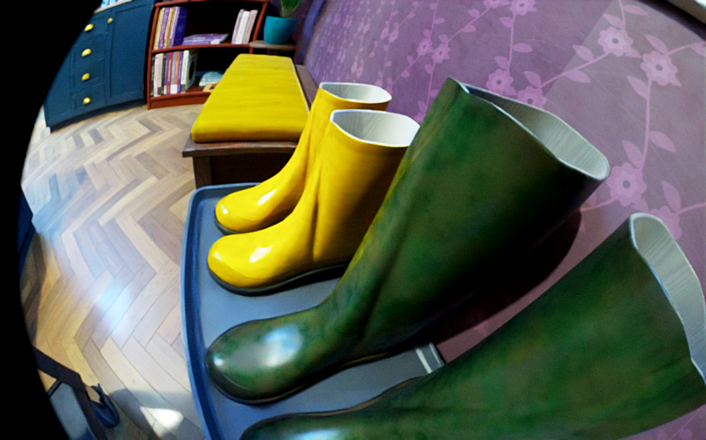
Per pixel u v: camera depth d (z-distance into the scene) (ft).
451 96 0.324
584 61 0.536
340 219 0.972
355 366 1.055
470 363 0.437
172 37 1.771
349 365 0.982
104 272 1.055
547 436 0.225
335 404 0.888
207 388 0.641
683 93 0.294
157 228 1.750
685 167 0.366
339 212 0.934
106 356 0.709
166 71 2.272
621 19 0.347
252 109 1.366
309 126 1.031
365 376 1.042
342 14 2.098
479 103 0.285
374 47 1.550
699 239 0.356
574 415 0.199
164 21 1.316
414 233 0.445
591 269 0.283
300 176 1.207
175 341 1.314
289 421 0.663
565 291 0.312
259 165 1.511
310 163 1.172
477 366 0.402
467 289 0.559
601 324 0.210
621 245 0.240
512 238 0.404
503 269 0.528
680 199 0.399
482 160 0.315
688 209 0.380
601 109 0.551
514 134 0.273
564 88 0.632
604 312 0.212
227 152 1.233
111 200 1.414
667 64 0.298
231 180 1.458
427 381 0.604
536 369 0.274
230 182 1.465
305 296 1.176
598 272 0.256
